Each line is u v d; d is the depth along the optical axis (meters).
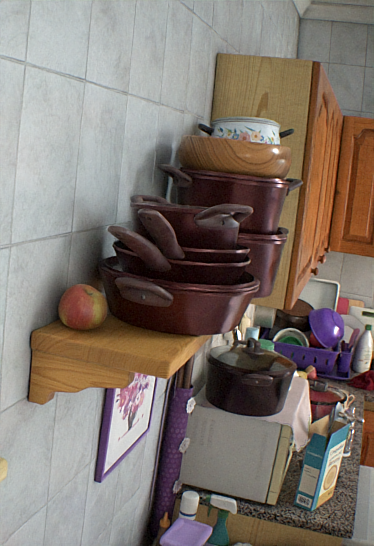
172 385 1.893
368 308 3.526
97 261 1.239
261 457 1.923
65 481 1.275
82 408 1.293
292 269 1.820
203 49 1.692
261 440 1.918
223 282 1.082
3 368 0.972
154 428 1.829
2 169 0.881
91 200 1.169
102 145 1.175
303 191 1.779
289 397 2.097
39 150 0.966
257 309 3.284
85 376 1.008
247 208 1.031
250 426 1.928
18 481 1.078
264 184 1.341
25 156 0.931
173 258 1.047
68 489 1.297
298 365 3.295
